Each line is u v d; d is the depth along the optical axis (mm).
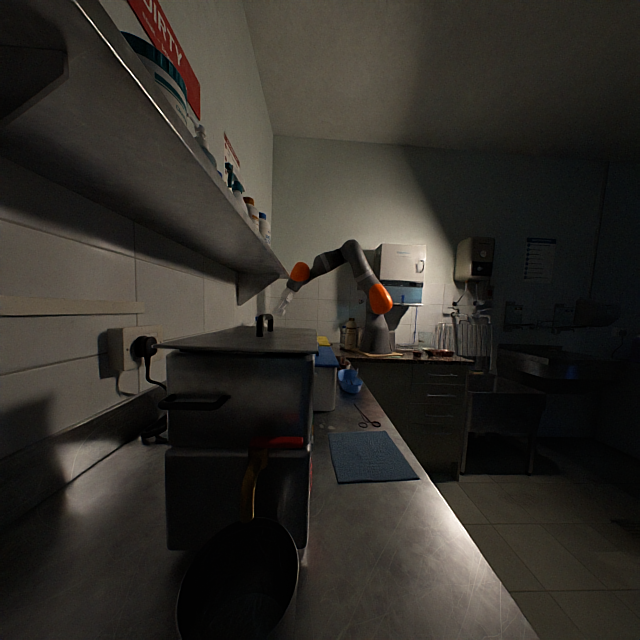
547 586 967
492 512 1322
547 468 1733
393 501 343
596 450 2003
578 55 1212
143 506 317
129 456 419
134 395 487
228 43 919
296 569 187
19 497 292
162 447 449
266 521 220
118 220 433
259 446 208
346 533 291
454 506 1353
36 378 313
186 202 372
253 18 1114
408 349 1691
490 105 1519
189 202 371
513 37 1146
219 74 848
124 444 454
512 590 947
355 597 226
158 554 258
